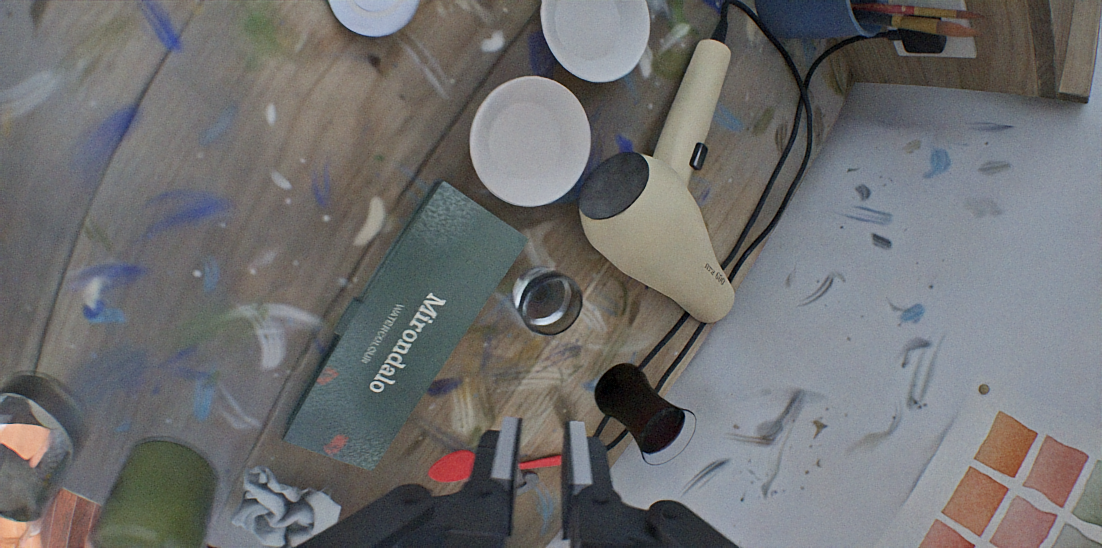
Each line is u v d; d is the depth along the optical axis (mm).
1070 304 229
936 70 364
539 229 345
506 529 117
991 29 276
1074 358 213
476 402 367
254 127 242
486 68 294
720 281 374
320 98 255
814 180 489
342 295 296
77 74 182
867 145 451
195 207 237
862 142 458
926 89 416
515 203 309
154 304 239
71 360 217
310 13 237
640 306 414
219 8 213
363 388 295
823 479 326
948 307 312
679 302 382
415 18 265
